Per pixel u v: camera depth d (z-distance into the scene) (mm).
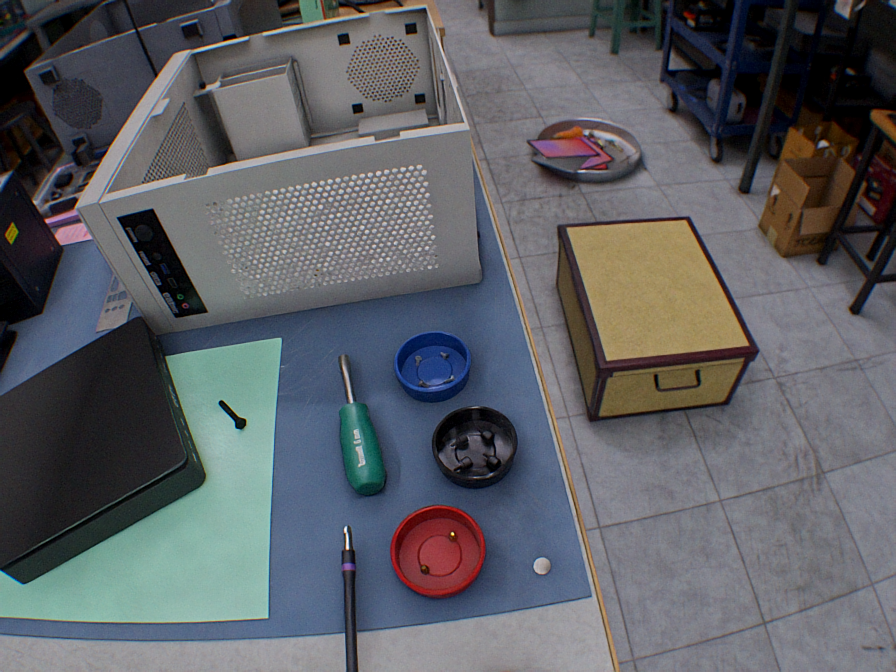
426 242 547
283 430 500
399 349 519
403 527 412
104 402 486
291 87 716
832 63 1895
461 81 2655
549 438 471
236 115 727
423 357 535
